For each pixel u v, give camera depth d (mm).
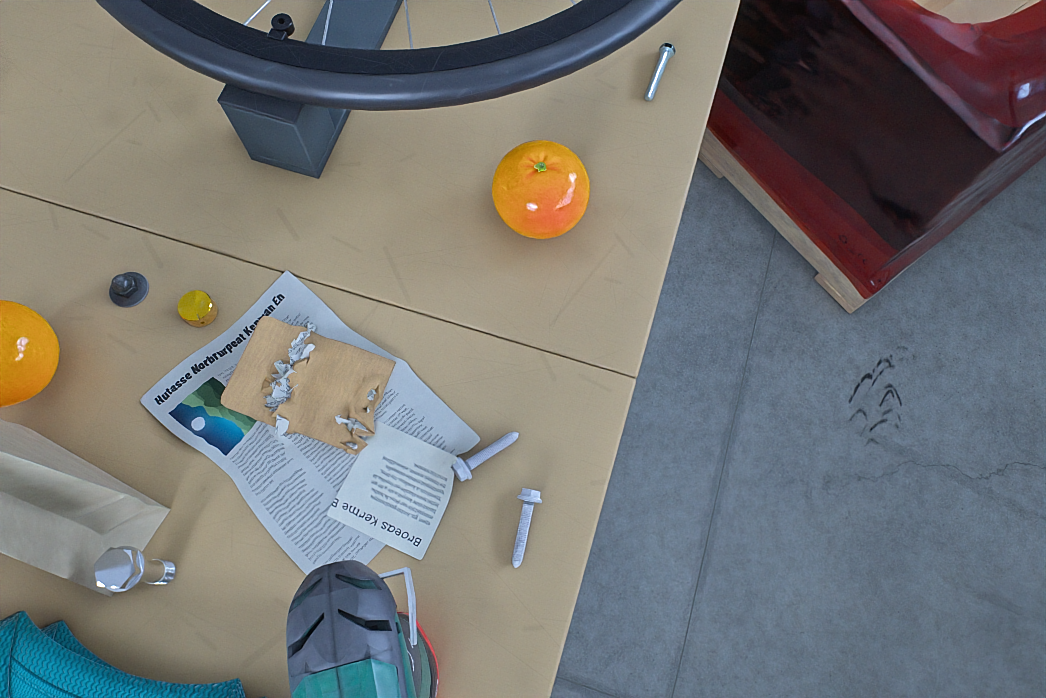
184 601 485
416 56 516
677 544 1338
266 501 507
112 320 550
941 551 1341
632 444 1398
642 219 585
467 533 502
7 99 614
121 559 428
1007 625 1301
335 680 300
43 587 486
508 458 520
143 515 486
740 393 1434
